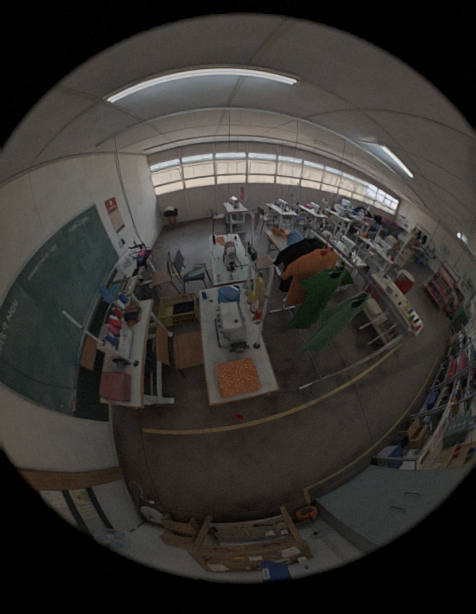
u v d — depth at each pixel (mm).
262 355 1153
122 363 967
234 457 1021
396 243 3628
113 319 855
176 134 1704
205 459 979
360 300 962
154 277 2242
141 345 1163
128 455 767
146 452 891
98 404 964
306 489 610
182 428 1216
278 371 1727
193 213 5047
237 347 1124
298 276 1298
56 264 737
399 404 1072
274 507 453
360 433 1006
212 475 832
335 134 1202
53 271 695
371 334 1986
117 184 1779
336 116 629
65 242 845
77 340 1006
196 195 4527
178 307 2262
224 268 1886
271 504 500
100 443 597
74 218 917
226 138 2786
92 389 986
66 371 682
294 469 864
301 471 829
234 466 938
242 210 3606
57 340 678
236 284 1691
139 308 1396
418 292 2727
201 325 1336
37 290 452
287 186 4883
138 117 512
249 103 763
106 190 1493
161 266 3177
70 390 627
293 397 1496
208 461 964
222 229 4429
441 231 2770
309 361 1793
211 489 679
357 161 2601
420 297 2579
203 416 1345
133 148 1597
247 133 2297
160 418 1256
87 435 497
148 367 1618
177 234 4335
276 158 3894
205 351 1170
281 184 4783
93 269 1469
